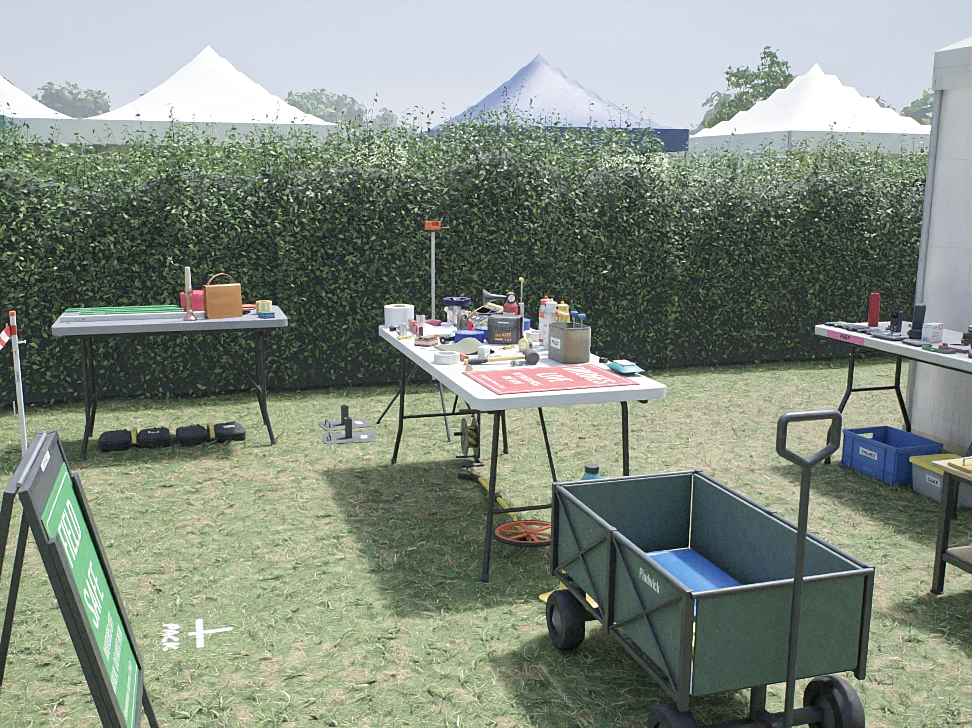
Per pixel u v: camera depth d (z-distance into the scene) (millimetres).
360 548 3986
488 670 3001
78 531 2256
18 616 3352
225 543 4033
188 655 3082
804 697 2666
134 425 5887
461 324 4808
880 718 2745
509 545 4028
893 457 4824
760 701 2498
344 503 4538
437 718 2732
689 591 2299
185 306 5579
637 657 2585
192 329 5207
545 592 3571
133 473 4939
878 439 5240
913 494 4714
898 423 6099
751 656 2388
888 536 4154
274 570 3715
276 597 3472
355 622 3321
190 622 3314
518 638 3207
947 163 5237
